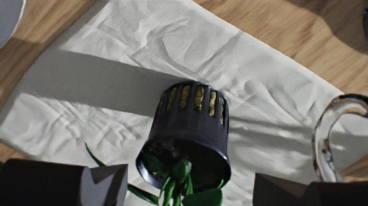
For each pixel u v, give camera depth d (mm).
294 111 476
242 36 436
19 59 477
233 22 430
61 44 461
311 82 455
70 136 526
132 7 431
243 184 539
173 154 448
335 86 456
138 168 456
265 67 451
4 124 527
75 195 181
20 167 184
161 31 442
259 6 419
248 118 487
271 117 483
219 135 448
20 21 452
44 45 465
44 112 511
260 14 423
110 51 459
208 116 450
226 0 419
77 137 526
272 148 506
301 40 433
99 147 531
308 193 194
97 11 437
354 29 421
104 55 463
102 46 457
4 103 511
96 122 511
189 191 439
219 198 405
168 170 439
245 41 438
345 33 424
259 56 445
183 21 434
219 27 433
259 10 421
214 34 438
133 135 516
